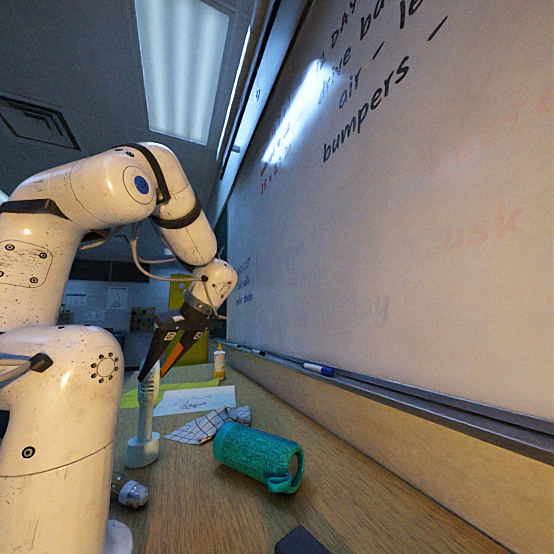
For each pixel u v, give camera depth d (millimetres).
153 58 1632
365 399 513
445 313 357
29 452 172
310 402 712
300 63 857
